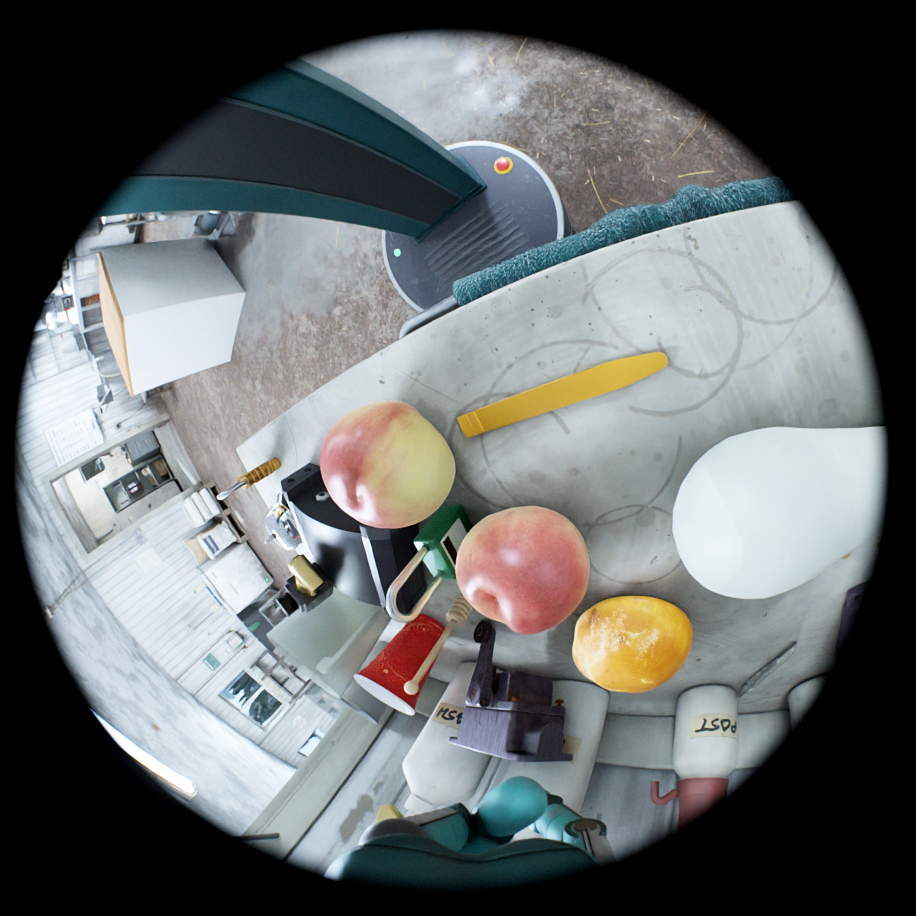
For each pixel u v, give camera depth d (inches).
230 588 131.18
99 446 98.58
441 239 27.31
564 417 6.49
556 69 17.13
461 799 8.12
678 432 5.39
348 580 10.70
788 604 5.20
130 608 97.79
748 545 2.93
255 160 9.40
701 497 3.79
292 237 45.39
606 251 4.50
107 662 53.05
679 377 4.92
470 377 7.09
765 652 6.09
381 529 8.69
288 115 7.79
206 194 9.42
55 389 77.15
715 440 5.03
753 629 6.08
